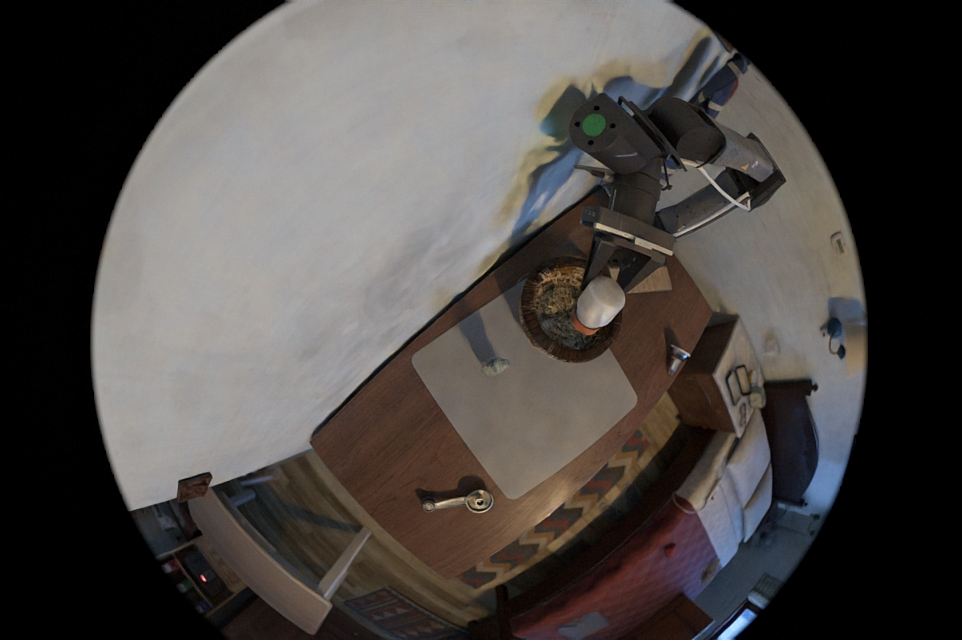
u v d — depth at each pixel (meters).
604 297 0.283
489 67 0.107
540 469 0.489
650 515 0.927
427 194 0.209
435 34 0.062
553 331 0.509
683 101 0.109
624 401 0.505
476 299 0.531
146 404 0.056
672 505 0.871
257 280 0.131
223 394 0.163
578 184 0.470
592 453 0.494
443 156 0.177
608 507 1.261
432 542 0.467
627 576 0.727
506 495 0.482
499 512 0.479
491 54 0.094
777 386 0.642
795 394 0.487
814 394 0.356
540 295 0.512
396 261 0.267
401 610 1.136
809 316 0.342
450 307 0.576
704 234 0.777
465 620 1.137
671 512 0.839
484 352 0.516
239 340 0.149
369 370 0.497
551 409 0.504
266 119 0.053
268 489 1.247
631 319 0.529
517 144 0.223
